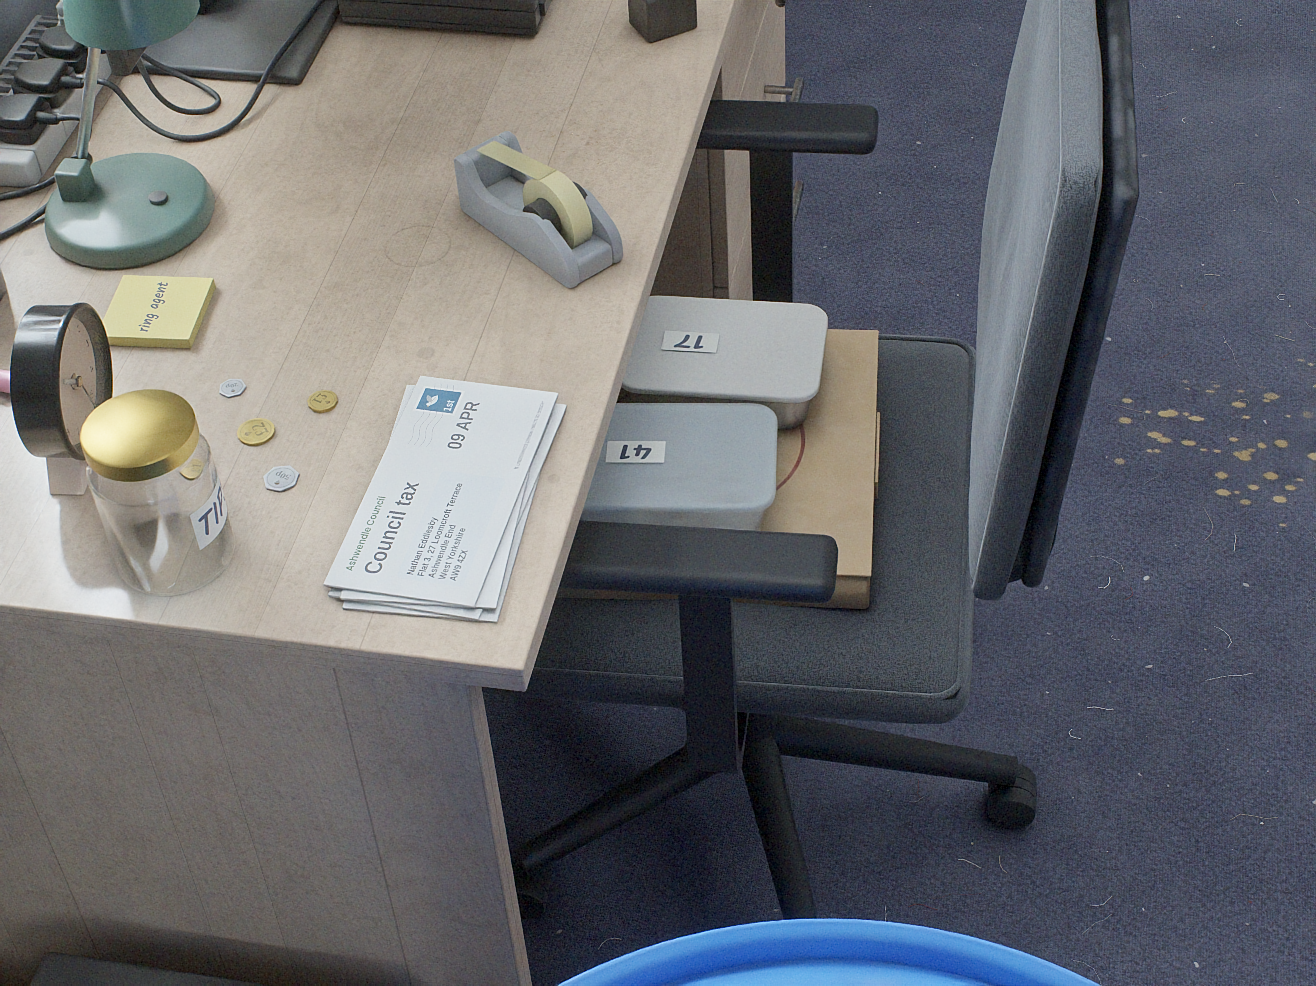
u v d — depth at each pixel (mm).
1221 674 2329
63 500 1551
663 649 1787
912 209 2942
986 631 2390
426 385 1606
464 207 1763
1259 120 3049
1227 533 2478
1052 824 2199
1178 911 2117
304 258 1739
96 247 1731
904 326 2768
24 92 1856
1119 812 2205
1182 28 3225
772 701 1767
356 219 1773
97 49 1686
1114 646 2365
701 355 1891
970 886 2150
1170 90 3112
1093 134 1413
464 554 1479
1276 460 2559
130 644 1499
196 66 1928
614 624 1804
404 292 1701
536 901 2119
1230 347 2707
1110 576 2439
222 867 1688
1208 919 2108
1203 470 2553
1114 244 1430
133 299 1696
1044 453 1621
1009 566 1647
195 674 1509
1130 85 1485
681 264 2302
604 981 1051
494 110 1875
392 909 1682
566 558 1513
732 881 2168
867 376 1941
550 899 2164
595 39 1947
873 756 2154
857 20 3285
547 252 1686
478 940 1689
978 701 2319
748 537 1586
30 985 1733
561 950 2120
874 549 1852
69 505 1547
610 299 1682
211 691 1520
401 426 1575
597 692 1788
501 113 1871
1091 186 1388
